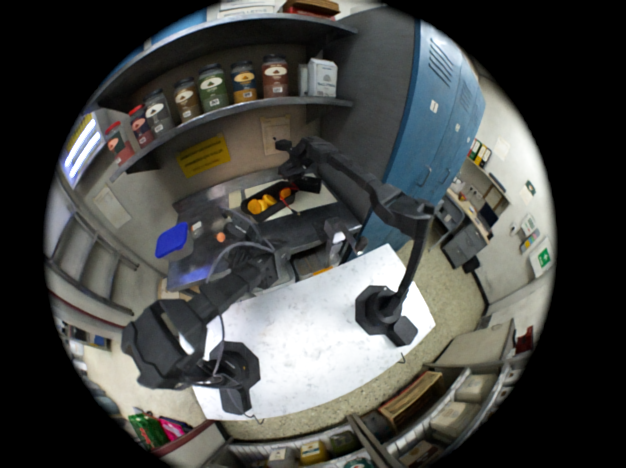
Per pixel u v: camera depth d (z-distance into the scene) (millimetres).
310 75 251
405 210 201
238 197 706
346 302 505
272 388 331
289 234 569
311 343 427
